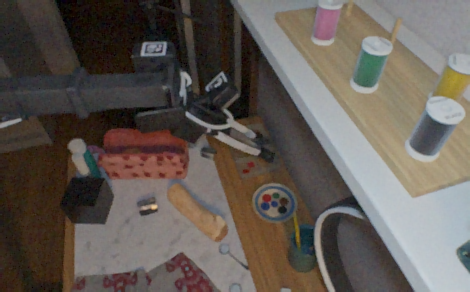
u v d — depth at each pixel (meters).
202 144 1.040
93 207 0.786
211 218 0.806
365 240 0.671
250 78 1.126
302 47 0.379
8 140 1.958
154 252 0.800
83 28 3.007
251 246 0.814
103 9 3.261
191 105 0.542
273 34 0.418
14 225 1.670
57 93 0.389
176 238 0.825
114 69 2.583
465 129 0.291
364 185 0.263
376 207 0.251
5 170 1.905
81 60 2.662
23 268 1.523
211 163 0.988
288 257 0.781
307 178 0.898
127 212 0.873
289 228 0.848
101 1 3.380
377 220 0.253
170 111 0.459
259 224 0.855
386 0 0.466
